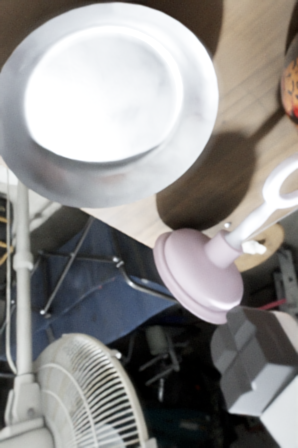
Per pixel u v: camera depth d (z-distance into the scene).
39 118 0.219
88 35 0.188
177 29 0.175
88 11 0.158
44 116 0.218
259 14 0.215
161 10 0.198
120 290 1.638
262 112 0.278
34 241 1.717
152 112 0.238
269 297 3.246
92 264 1.230
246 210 0.382
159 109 0.237
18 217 1.000
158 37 0.193
